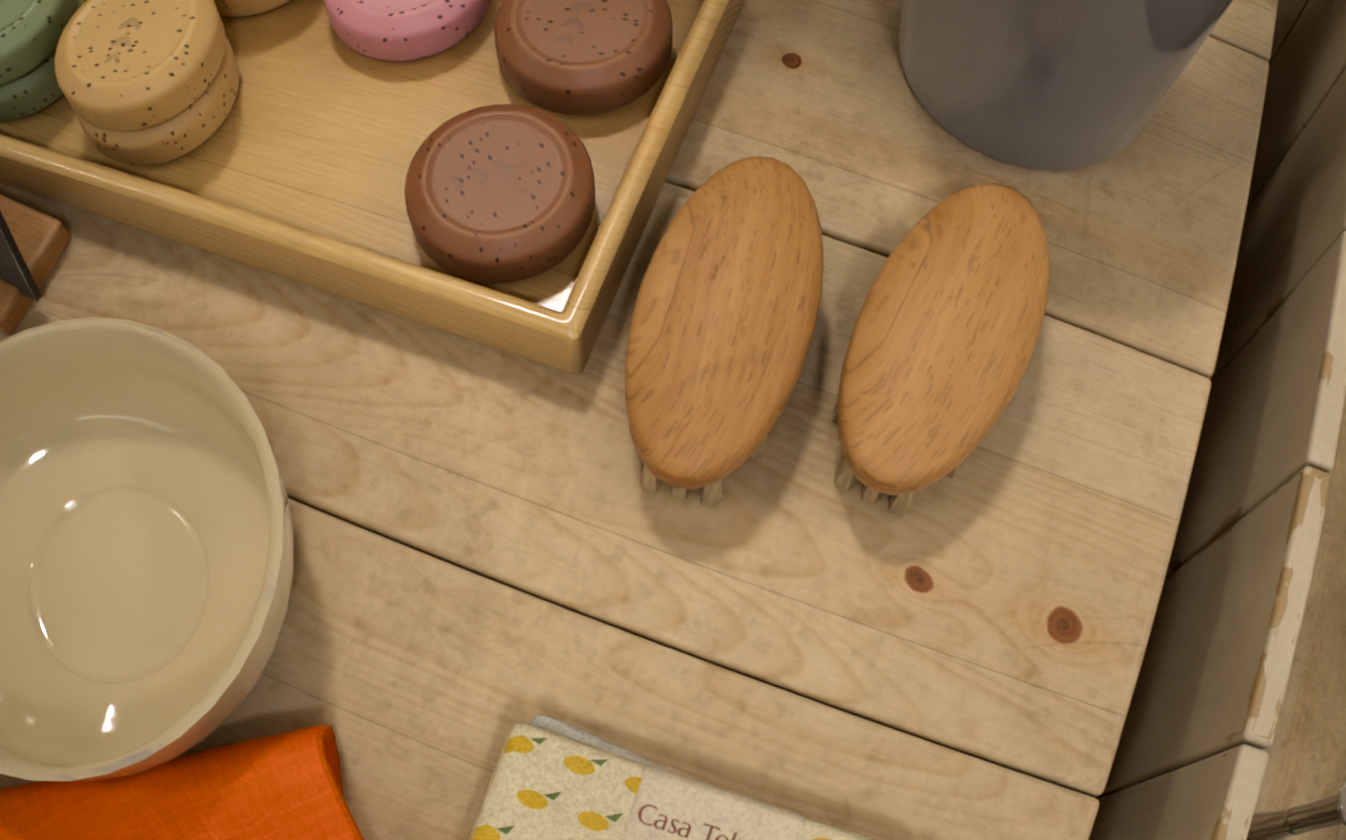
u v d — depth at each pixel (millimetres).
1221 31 500
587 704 406
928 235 419
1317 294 458
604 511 427
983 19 404
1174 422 441
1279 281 516
